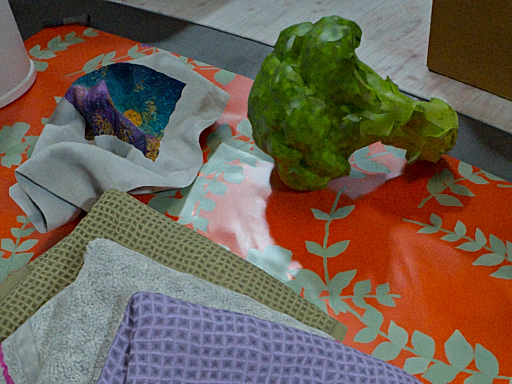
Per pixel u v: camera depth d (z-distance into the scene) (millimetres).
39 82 688
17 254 536
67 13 784
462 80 620
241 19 725
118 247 393
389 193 536
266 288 439
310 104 443
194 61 677
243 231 526
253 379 358
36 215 517
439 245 501
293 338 369
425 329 461
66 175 520
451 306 470
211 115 584
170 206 549
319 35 430
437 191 536
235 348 353
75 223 550
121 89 576
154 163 555
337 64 428
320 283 490
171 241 448
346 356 383
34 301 428
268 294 436
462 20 565
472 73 605
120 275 380
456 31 579
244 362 356
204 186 560
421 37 677
